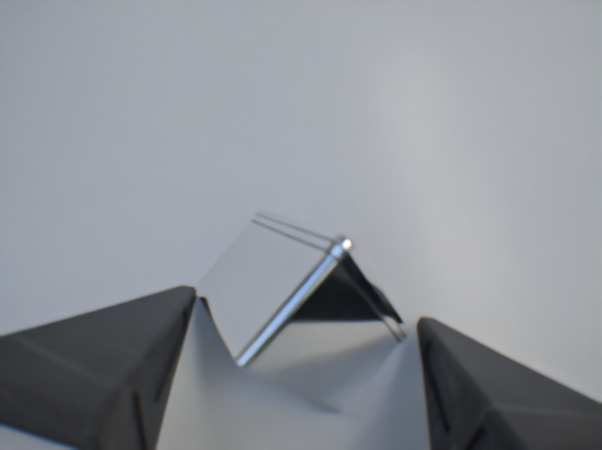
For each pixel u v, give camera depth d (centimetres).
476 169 12.0
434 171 12.0
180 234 11.6
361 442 10.1
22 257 11.5
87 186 12.0
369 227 11.6
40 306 11.1
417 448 10.0
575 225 11.5
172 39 13.4
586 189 11.8
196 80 12.9
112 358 6.0
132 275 11.3
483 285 11.1
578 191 11.8
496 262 11.3
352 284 7.6
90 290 11.2
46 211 11.8
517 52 13.2
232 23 13.5
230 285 9.2
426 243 11.5
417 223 11.6
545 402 6.0
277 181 12.0
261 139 12.3
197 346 10.8
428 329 9.6
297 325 7.0
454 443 6.8
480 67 13.0
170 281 11.3
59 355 5.6
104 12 13.9
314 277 6.9
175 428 10.2
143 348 6.5
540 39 13.4
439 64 13.0
